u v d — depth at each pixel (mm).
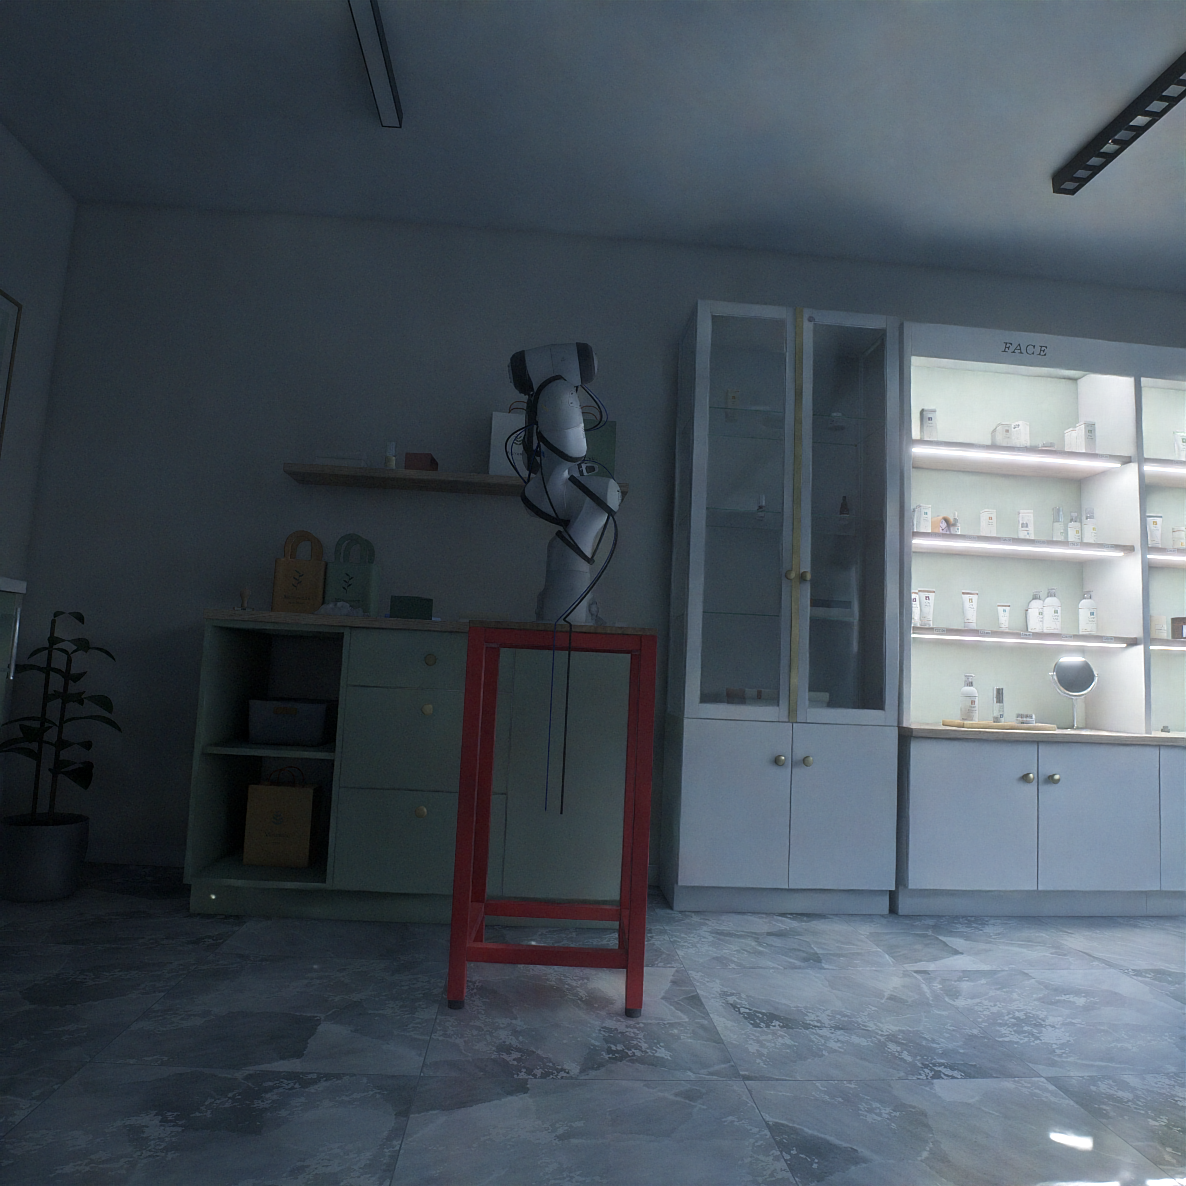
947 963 2196
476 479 2849
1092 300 3315
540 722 2387
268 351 3049
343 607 2544
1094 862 2661
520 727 2382
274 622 2361
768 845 2612
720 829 2607
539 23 2123
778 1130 1333
